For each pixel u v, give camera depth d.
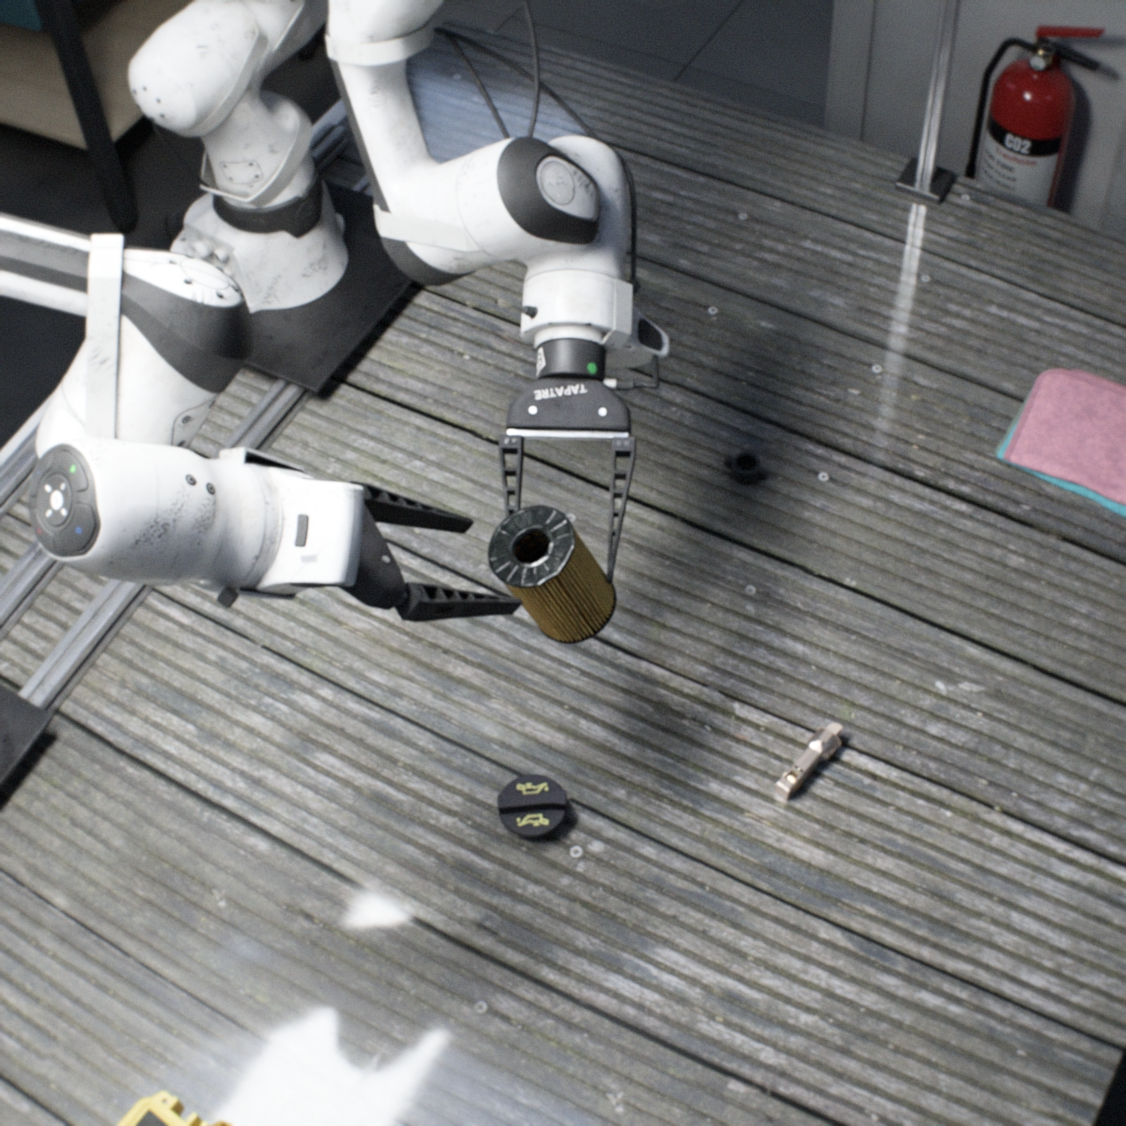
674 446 1.603
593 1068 1.221
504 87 1.980
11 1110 1.205
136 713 1.440
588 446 1.608
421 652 1.468
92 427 0.923
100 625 1.465
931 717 1.400
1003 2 2.402
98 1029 1.251
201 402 0.947
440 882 1.327
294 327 1.682
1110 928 1.264
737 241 1.783
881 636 1.455
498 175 1.184
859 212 1.807
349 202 1.802
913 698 1.413
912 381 1.644
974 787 1.355
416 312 1.736
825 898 1.300
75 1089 1.217
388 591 1.030
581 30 3.334
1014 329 1.685
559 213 1.200
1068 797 1.342
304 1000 1.265
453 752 1.403
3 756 1.375
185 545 0.905
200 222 1.685
